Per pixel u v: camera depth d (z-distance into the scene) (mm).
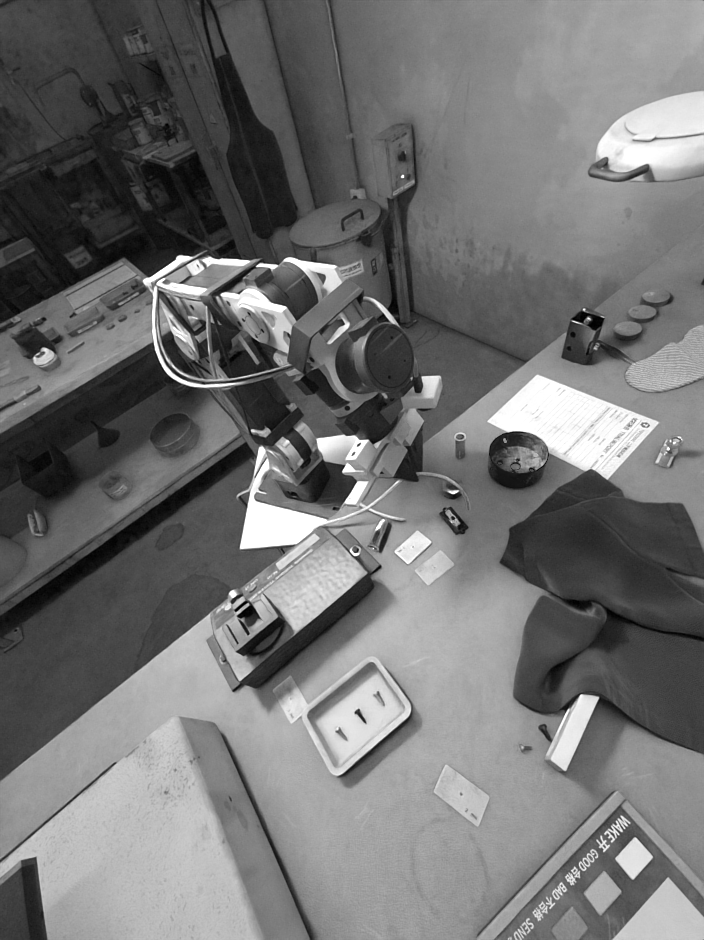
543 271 1533
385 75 1555
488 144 1405
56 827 400
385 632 540
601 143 549
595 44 1050
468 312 1979
